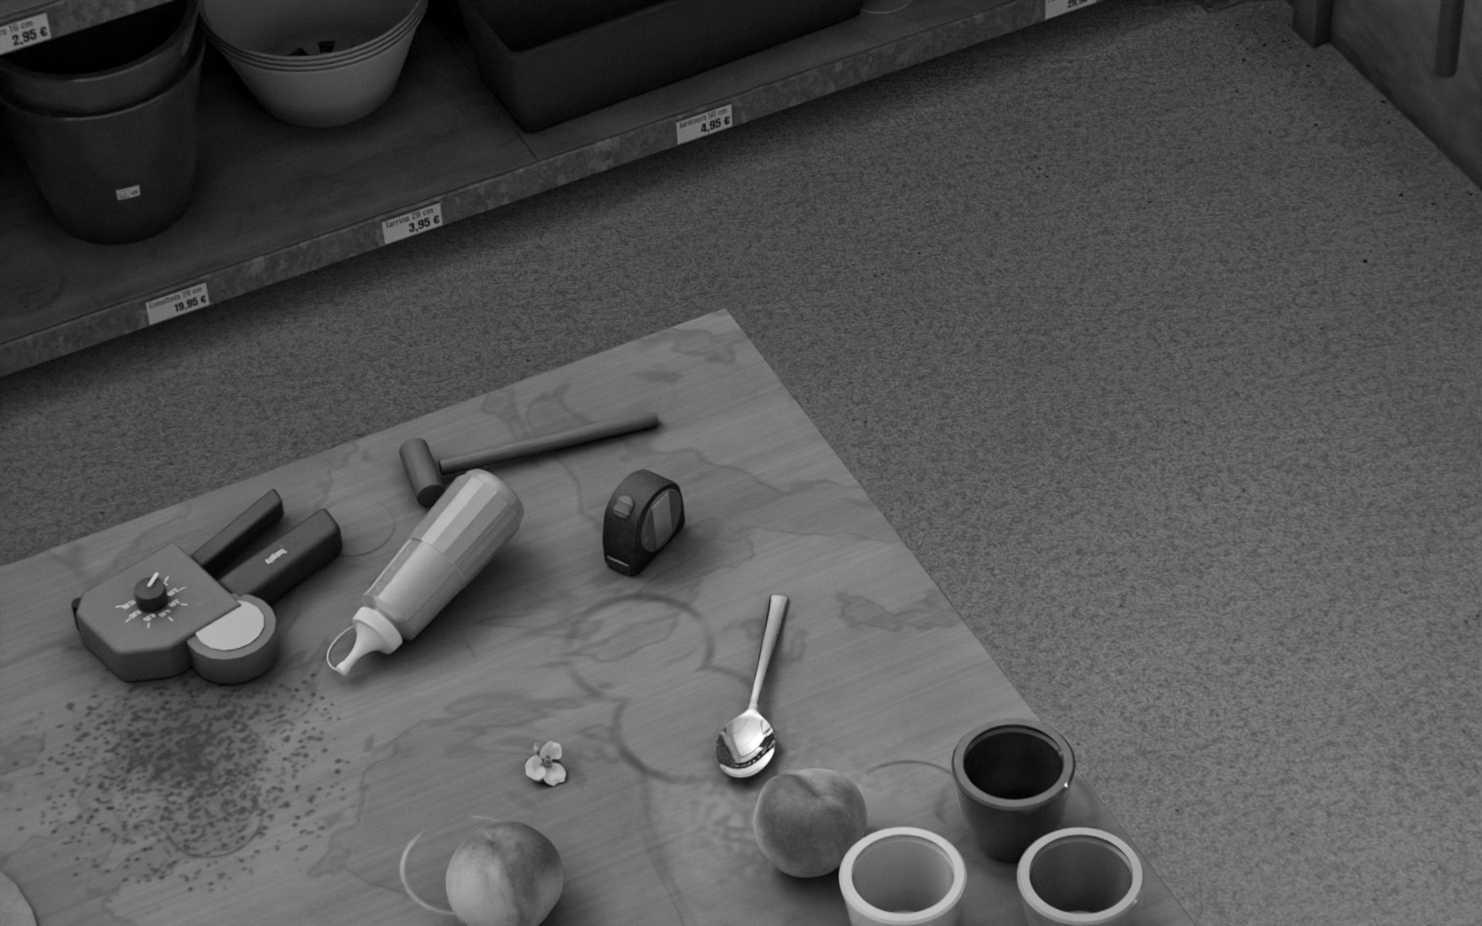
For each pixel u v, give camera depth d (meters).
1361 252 4.523
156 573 2.922
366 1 4.673
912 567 2.968
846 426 4.336
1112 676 4.030
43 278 4.405
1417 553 4.146
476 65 4.671
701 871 2.748
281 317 4.518
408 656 2.920
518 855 2.666
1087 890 2.686
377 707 2.882
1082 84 4.786
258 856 2.776
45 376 4.458
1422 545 4.155
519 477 3.063
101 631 2.903
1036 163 4.673
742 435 3.089
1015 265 4.532
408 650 2.925
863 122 4.747
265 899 2.745
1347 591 4.108
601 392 3.134
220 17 4.585
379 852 2.774
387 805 2.808
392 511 3.040
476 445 3.093
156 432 4.378
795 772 2.730
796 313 4.484
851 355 4.425
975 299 4.489
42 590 2.990
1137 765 3.935
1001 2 4.721
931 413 4.346
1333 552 4.153
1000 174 4.660
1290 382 4.359
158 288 4.383
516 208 4.651
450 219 4.514
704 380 3.140
